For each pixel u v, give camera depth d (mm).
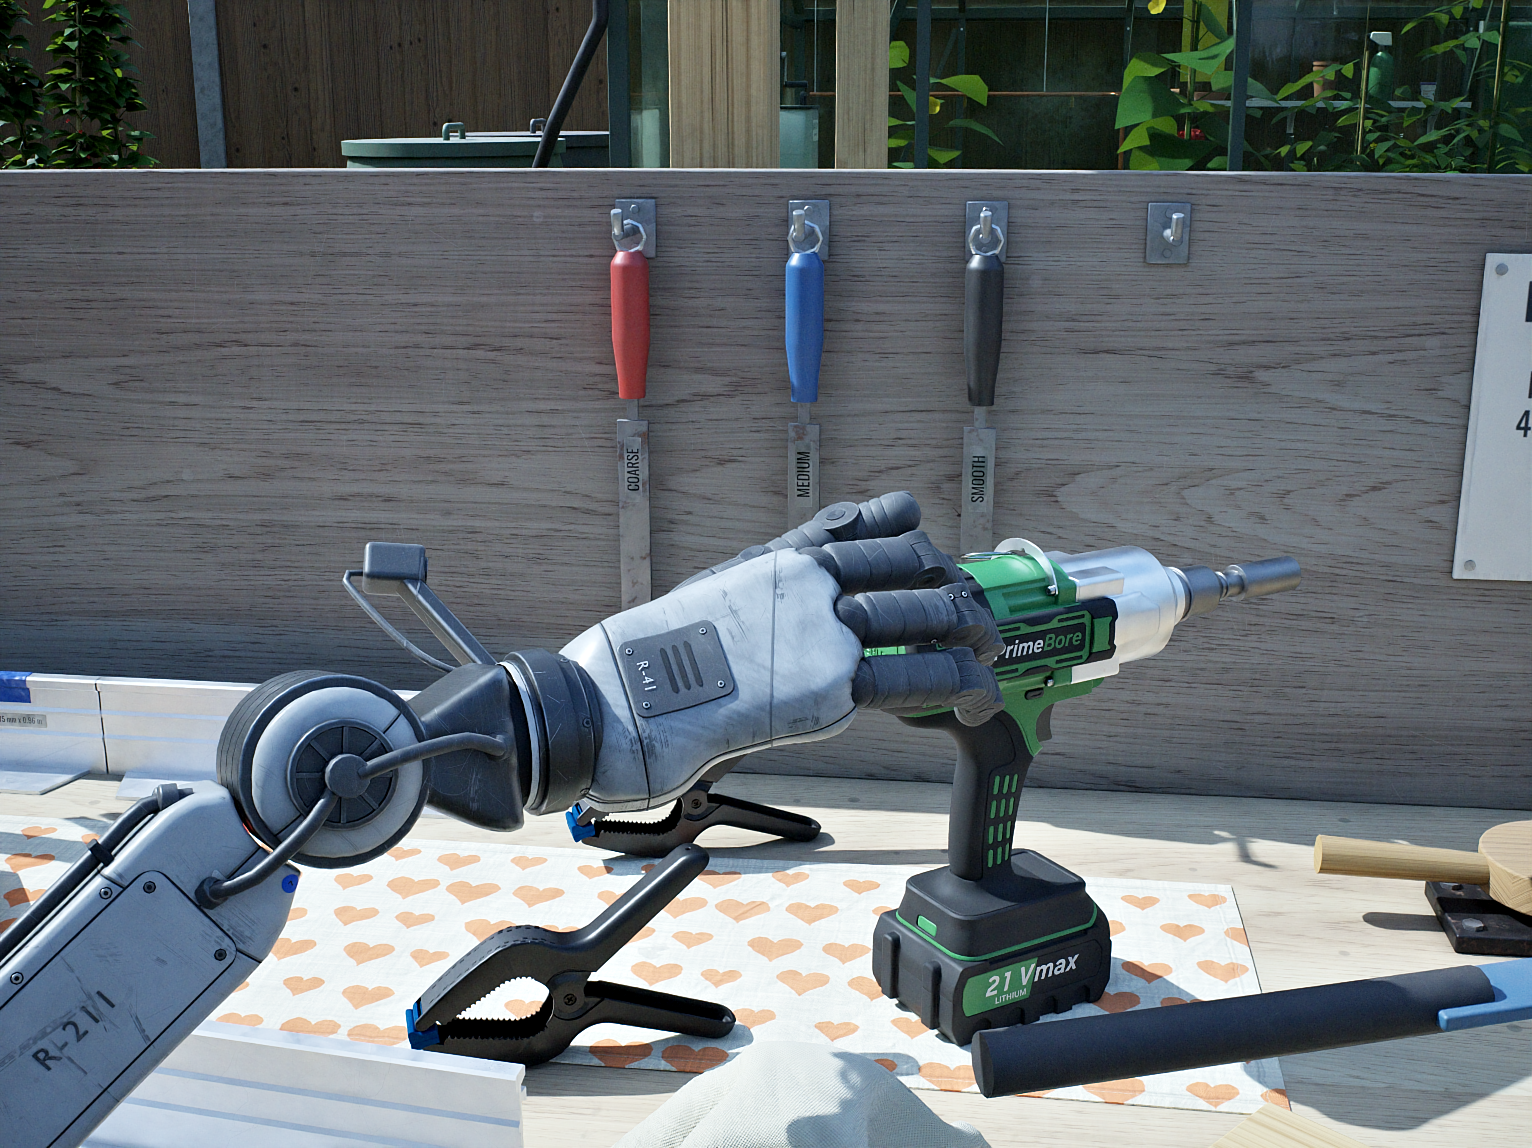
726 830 1181
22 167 6342
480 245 1201
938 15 6453
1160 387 1163
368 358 1234
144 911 592
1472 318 1123
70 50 6093
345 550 1276
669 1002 920
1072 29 6519
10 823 1189
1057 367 1169
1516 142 6247
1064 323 1160
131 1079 590
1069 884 938
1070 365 1167
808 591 693
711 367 1201
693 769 675
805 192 1161
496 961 867
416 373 1232
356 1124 778
